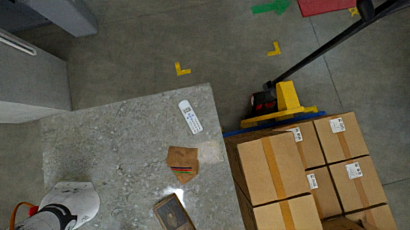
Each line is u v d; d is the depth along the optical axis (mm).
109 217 537
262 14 1501
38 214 396
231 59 1430
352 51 1443
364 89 1387
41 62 1169
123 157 568
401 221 1224
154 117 591
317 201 878
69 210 442
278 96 946
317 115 1202
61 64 1351
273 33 1470
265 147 684
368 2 349
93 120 589
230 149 885
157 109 595
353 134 937
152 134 581
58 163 565
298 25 1483
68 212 436
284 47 1449
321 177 899
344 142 928
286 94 896
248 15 1499
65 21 1256
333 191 887
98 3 1518
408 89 1388
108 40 1458
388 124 1340
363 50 1445
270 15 1499
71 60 1427
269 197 653
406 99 1374
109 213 539
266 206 648
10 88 932
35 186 1261
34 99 1058
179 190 551
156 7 1511
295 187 660
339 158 915
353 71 1413
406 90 1386
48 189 551
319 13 1495
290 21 1490
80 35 1445
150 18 1493
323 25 1484
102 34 1467
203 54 1437
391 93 1382
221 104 1365
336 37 538
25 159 1293
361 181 896
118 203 544
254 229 709
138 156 569
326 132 938
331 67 1419
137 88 1387
